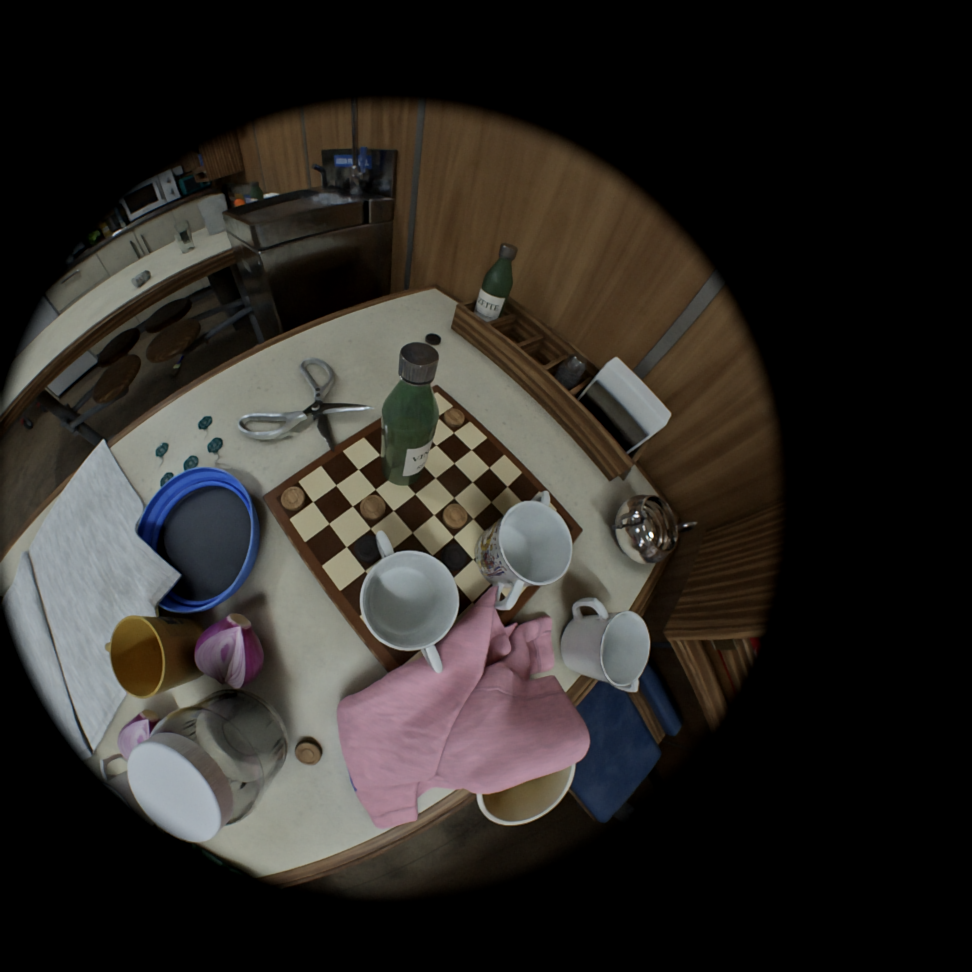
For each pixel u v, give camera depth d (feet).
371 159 1.233
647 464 1.198
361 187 1.457
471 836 1.982
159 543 0.956
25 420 3.928
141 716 0.579
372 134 1.060
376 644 0.835
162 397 4.422
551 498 1.055
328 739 0.738
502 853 1.810
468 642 0.718
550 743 0.445
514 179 0.814
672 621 0.764
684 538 1.123
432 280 1.800
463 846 1.914
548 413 1.297
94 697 0.651
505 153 0.719
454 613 0.652
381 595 0.875
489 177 0.893
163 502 0.979
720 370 0.618
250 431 1.187
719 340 0.560
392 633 0.803
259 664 0.723
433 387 1.255
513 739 0.479
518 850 1.807
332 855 0.533
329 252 1.627
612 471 1.111
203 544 0.957
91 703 0.635
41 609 0.735
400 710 0.664
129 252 3.498
